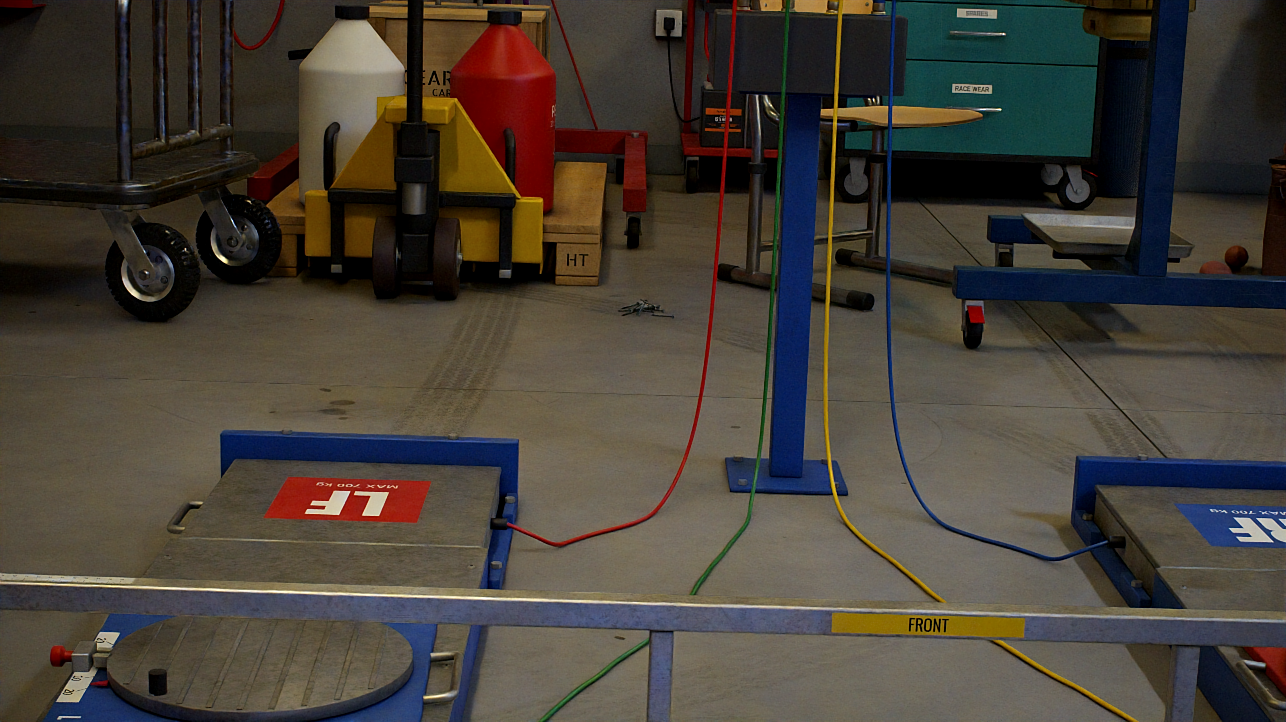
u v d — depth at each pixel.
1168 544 2.707
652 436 3.462
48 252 5.027
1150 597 2.662
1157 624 1.712
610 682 2.356
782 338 3.158
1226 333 4.505
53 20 6.768
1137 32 4.353
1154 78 4.145
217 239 4.681
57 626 2.472
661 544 2.875
